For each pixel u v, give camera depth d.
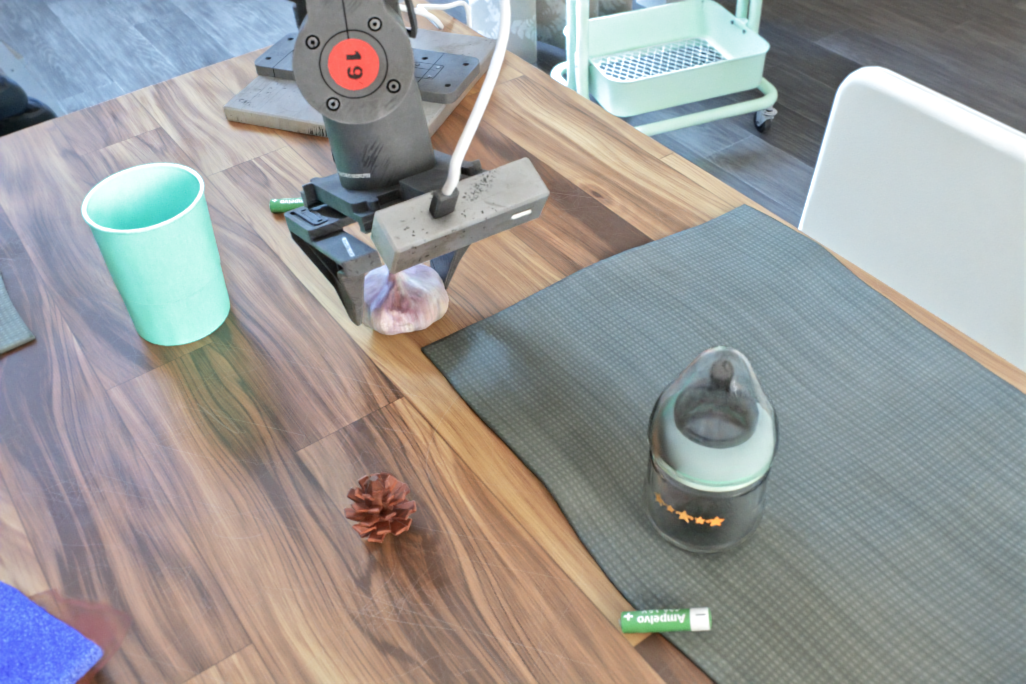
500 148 0.824
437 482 0.567
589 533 0.533
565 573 0.519
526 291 0.688
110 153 0.845
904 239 0.828
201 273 0.636
